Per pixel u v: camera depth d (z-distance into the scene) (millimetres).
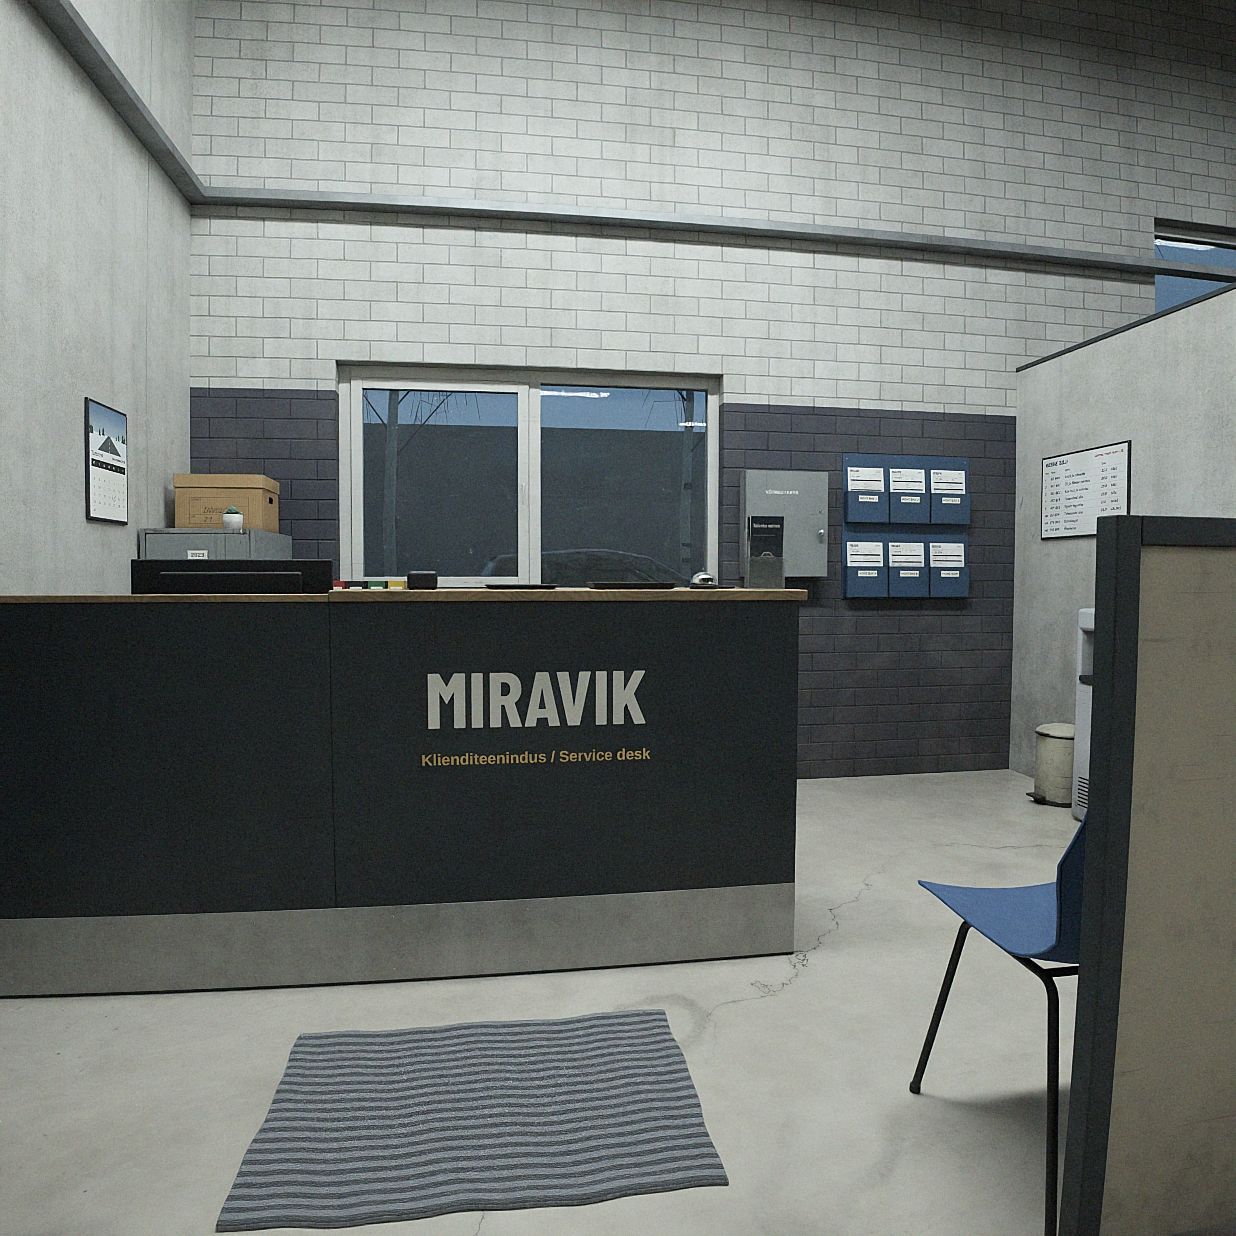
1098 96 4464
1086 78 4448
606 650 2189
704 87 4112
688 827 2247
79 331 2739
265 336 3841
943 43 4304
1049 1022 1289
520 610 2149
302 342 3869
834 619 4348
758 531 2291
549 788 2182
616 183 4065
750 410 4226
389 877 2127
